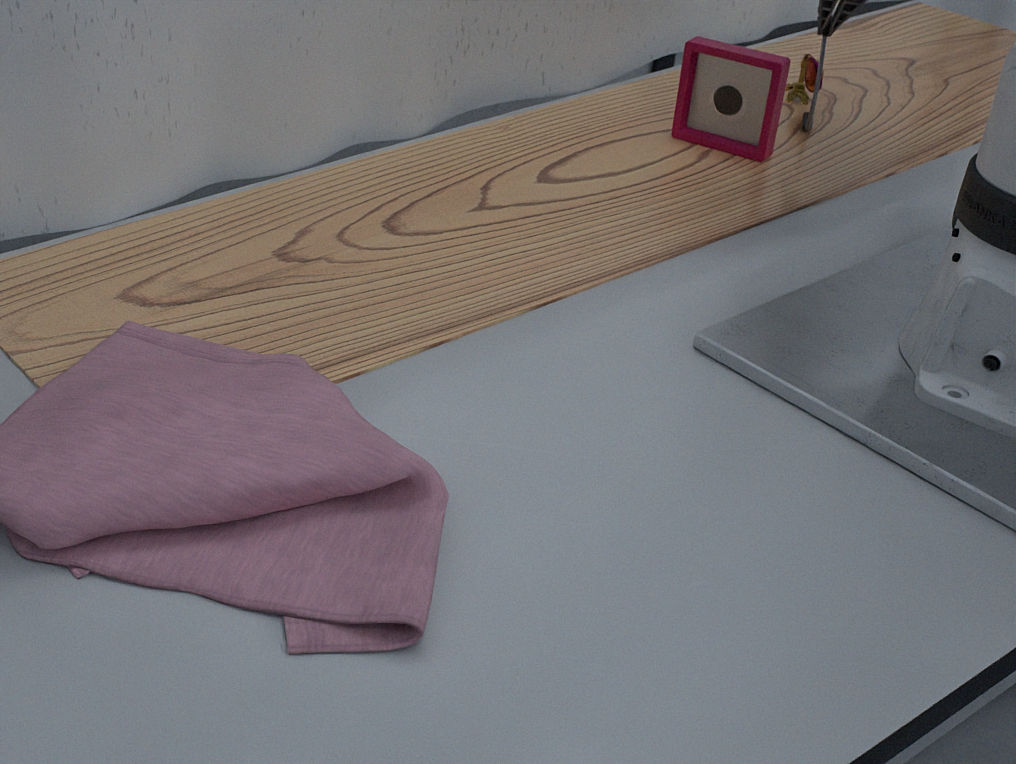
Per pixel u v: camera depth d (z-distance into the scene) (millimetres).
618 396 953
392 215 1177
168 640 746
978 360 916
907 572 802
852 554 815
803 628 761
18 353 983
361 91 1284
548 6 1367
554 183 1236
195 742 686
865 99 1418
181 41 1137
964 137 1338
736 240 1154
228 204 1190
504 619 764
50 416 867
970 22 1630
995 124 878
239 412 872
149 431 848
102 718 698
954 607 777
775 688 723
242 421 861
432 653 741
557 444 904
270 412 869
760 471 882
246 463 820
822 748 689
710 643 750
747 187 1235
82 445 830
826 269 1113
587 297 1069
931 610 775
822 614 771
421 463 830
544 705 710
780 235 1163
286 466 819
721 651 745
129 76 1114
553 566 802
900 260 1099
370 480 824
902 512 849
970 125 1364
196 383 908
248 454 827
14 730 691
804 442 910
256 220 1165
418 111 1315
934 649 749
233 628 754
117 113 1122
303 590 768
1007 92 863
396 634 746
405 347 997
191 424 859
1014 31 1605
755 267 1114
